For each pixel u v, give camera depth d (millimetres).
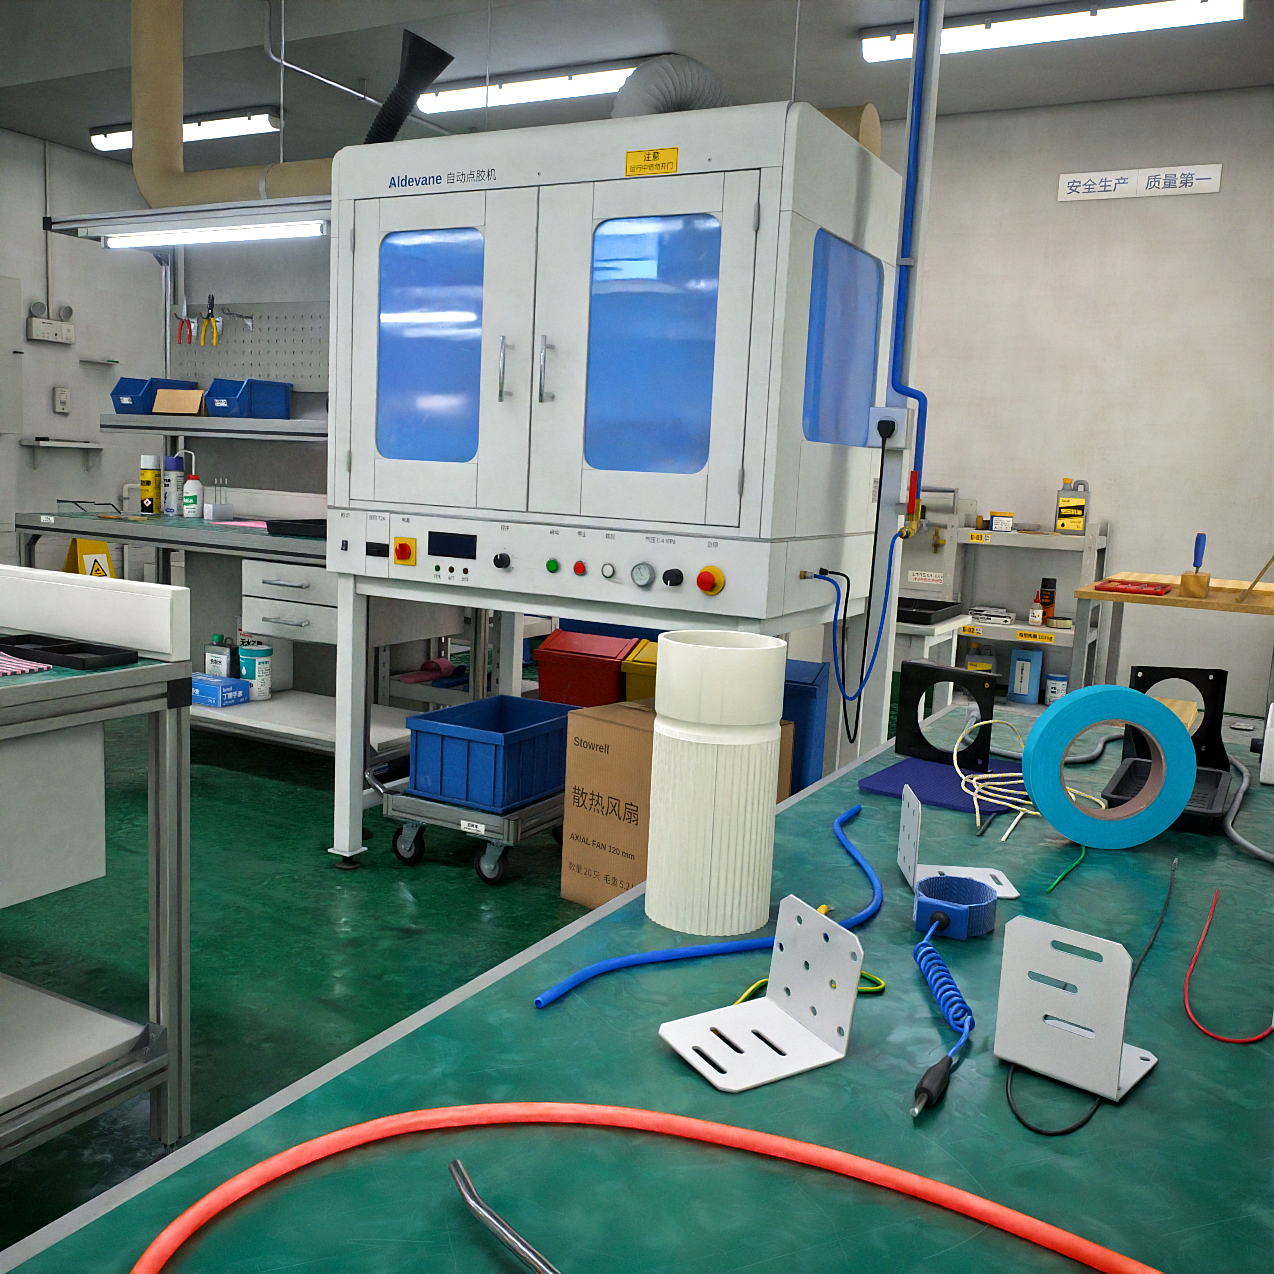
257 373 4141
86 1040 1702
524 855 3282
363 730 3091
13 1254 429
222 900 2852
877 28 4354
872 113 3033
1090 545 4930
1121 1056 565
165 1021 1719
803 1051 601
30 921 2675
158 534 3611
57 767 1572
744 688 734
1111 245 5118
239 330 4161
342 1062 575
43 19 5468
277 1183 478
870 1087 576
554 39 4652
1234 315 4926
